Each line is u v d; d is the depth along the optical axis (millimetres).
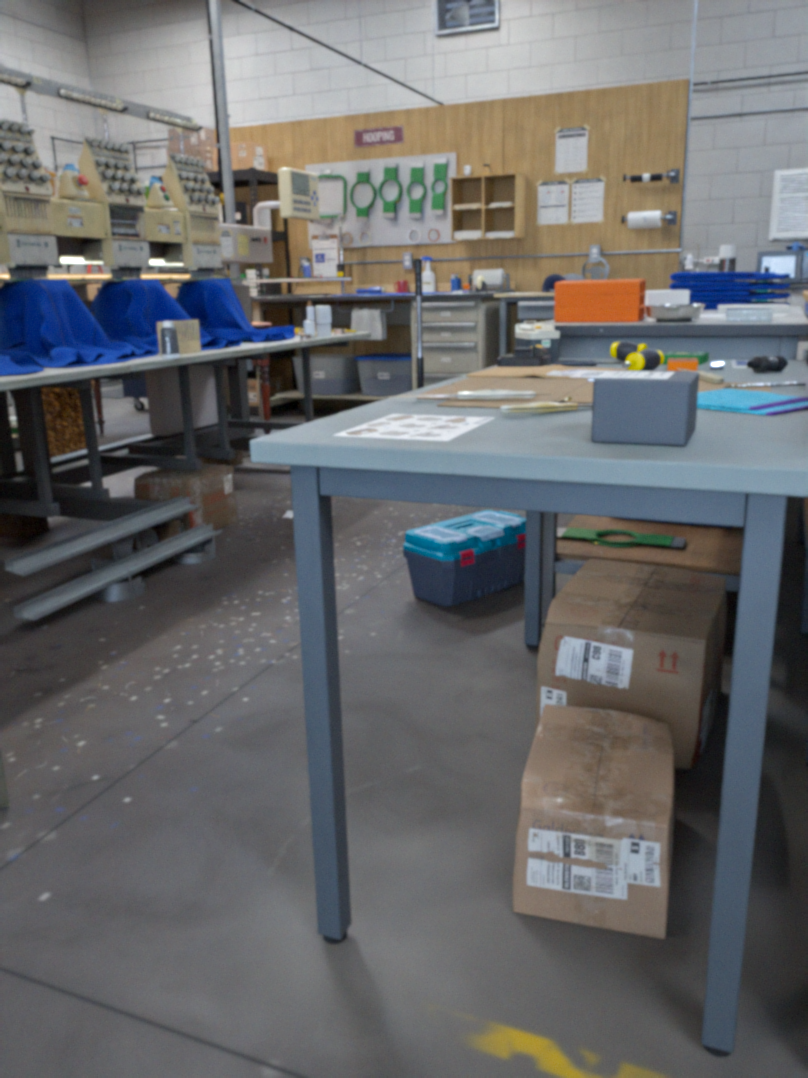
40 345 2878
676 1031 1171
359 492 1123
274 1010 1221
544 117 5990
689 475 925
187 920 1399
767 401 1293
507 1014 1204
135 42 9378
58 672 2328
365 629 2570
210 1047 1164
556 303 2379
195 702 2140
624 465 949
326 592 1189
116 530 3038
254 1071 1126
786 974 1262
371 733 1971
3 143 2846
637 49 7571
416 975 1276
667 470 932
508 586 2897
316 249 6849
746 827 1034
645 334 2200
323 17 8537
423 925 1376
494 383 1673
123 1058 1150
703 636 1696
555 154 6025
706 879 1465
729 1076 1103
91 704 2143
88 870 1526
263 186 6919
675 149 5733
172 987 1265
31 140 2987
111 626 2641
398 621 2625
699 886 1449
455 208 6149
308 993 1249
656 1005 1214
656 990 1239
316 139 6652
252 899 1444
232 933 1369
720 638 1879
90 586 2806
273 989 1257
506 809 1674
